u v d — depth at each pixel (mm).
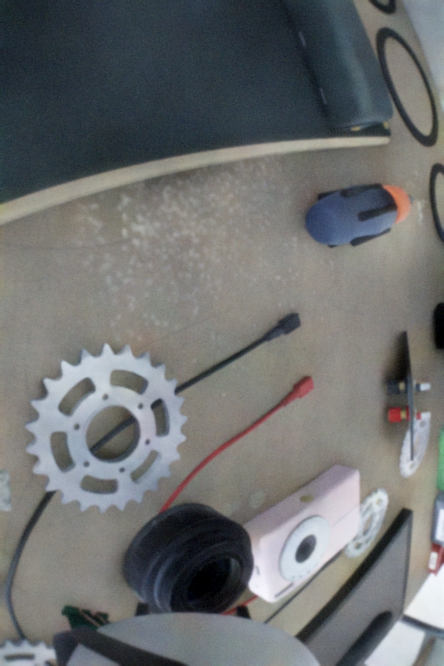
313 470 244
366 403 279
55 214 127
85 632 72
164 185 156
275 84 170
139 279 153
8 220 111
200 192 168
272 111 170
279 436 217
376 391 288
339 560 291
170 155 139
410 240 311
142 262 153
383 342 288
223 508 194
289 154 203
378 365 286
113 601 153
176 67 133
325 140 208
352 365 260
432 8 312
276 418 214
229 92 152
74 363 138
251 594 219
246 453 201
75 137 113
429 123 349
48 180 110
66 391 132
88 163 118
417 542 445
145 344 158
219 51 146
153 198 153
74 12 100
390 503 343
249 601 215
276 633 83
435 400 389
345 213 190
